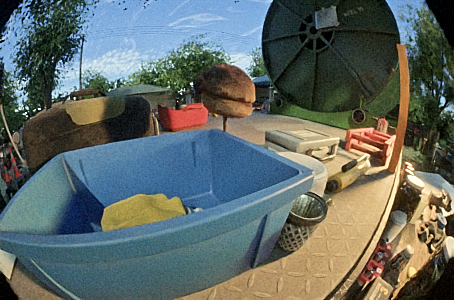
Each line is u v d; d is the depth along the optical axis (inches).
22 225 1.98
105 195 10.66
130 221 6.53
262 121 62.22
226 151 11.84
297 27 63.35
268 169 7.87
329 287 5.19
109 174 10.54
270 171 7.74
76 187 9.12
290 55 75.48
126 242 2.75
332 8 37.73
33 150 6.54
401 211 10.53
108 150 10.12
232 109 14.88
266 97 403.40
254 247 6.24
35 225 3.05
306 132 24.01
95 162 9.73
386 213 8.67
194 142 13.39
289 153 17.41
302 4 52.67
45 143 7.68
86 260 2.26
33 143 6.44
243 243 5.57
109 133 14.84
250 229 5.35
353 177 14.33
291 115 81.90
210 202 14.15
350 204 12.11
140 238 2.92
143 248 3.00
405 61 9.24
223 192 13.20
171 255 3.98
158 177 12.71
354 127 48.55
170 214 7.79
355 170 14.95
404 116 12.92
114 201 11.17
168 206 8.82
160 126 53.55
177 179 13.61
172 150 12.73
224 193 13.04
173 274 4.43
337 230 9.46
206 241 4.43
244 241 5.53
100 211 10.62
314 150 19.79
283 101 85.47
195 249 4.35
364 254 6.03
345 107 53.74
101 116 13.50
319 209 8.06
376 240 6.57
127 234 2.89
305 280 6.22
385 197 11.45
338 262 6.68
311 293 5.24
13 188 16.94
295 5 56.98
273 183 7.61
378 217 9.13
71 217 7.28
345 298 6.90
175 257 4.09
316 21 49.00
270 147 23.92
